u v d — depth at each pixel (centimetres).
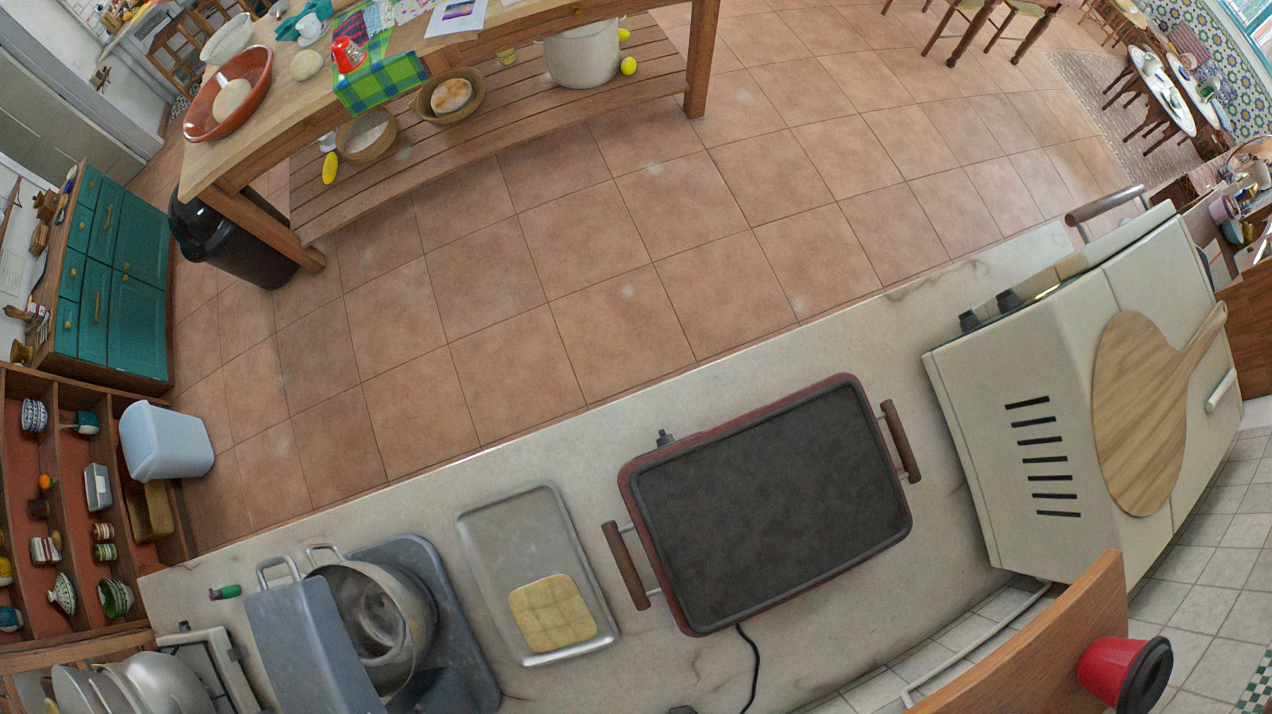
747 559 66.2
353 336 174.7
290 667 39.9
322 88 101.3
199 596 72.2
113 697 32.5
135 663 44.5
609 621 71.6
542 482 76.0
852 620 71.7
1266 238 42.3
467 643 69.2
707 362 170.3
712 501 67.9
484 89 164.9
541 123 168.2
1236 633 16.9
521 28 116.9
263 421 168.8
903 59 199.7
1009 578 71.4
